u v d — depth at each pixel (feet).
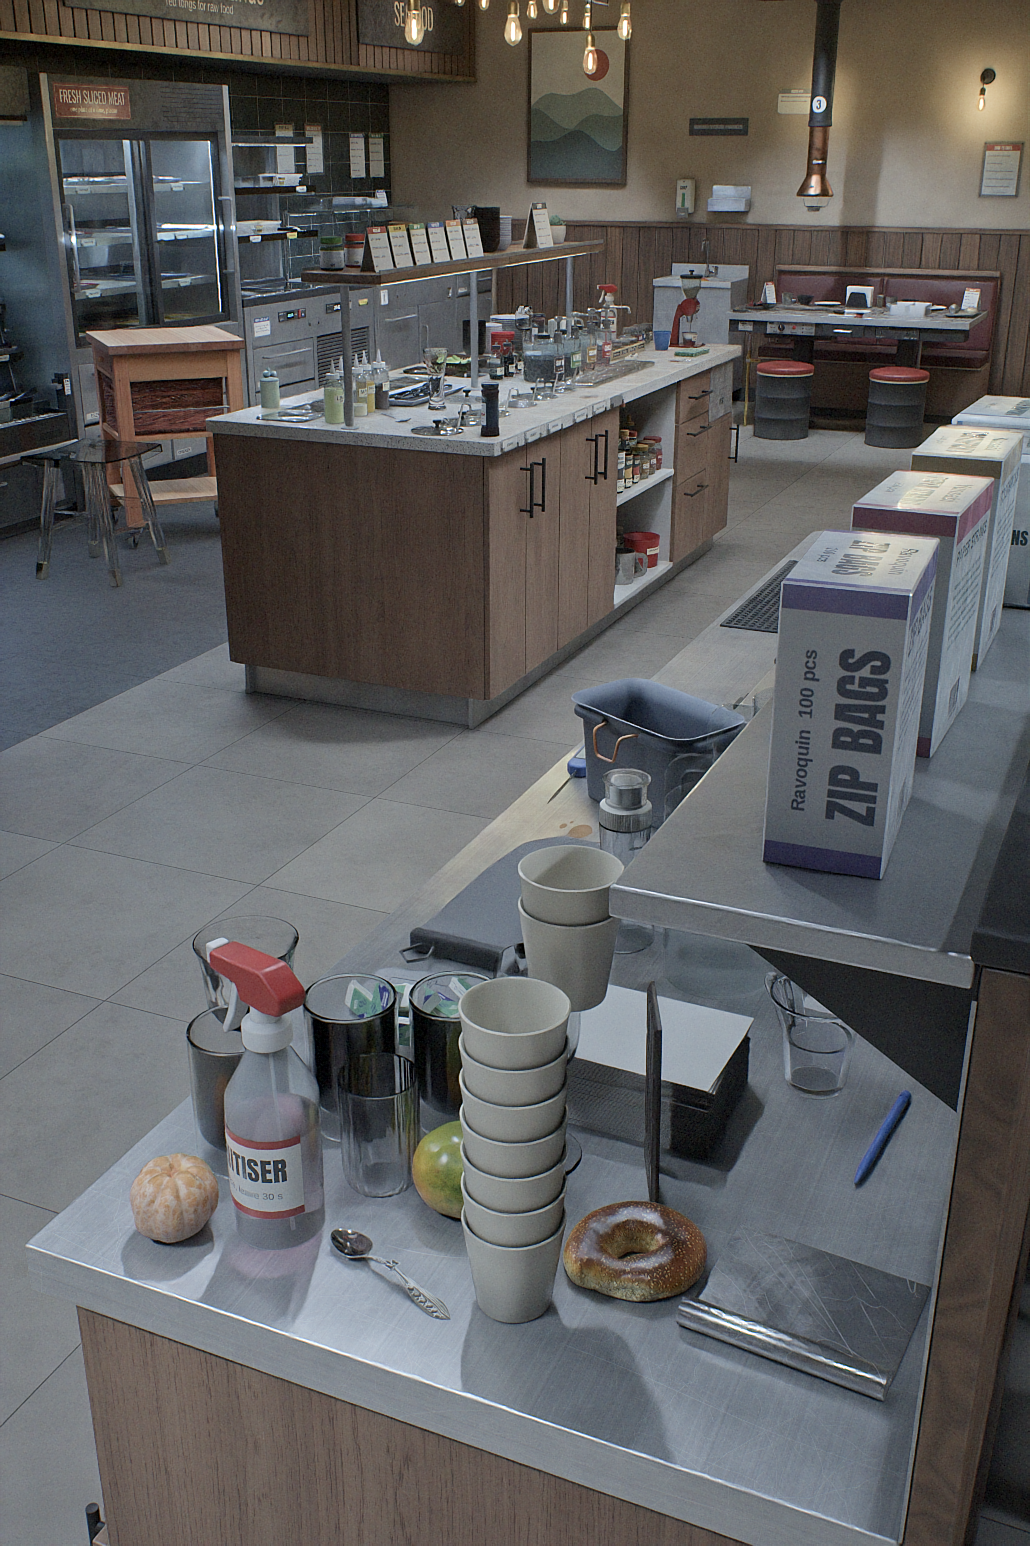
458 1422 3.393
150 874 12.417
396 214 37.874
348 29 30.477
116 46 24.280
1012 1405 7.173
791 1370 3.425
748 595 9.402
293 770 14.506
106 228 25.873
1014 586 4.360
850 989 2.748
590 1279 3.646
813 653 2.642
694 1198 3.987
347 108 35.263
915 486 3.357
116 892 12.115
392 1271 3.673
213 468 24.254
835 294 33.997
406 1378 3.412
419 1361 3.448
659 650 18.014
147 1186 3.753
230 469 15.644
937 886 2.731
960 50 31.560
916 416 30.122
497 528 14.846
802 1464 3.180
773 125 33.557
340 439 14.973
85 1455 6.889
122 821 13.396
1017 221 32.255
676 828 2.963
